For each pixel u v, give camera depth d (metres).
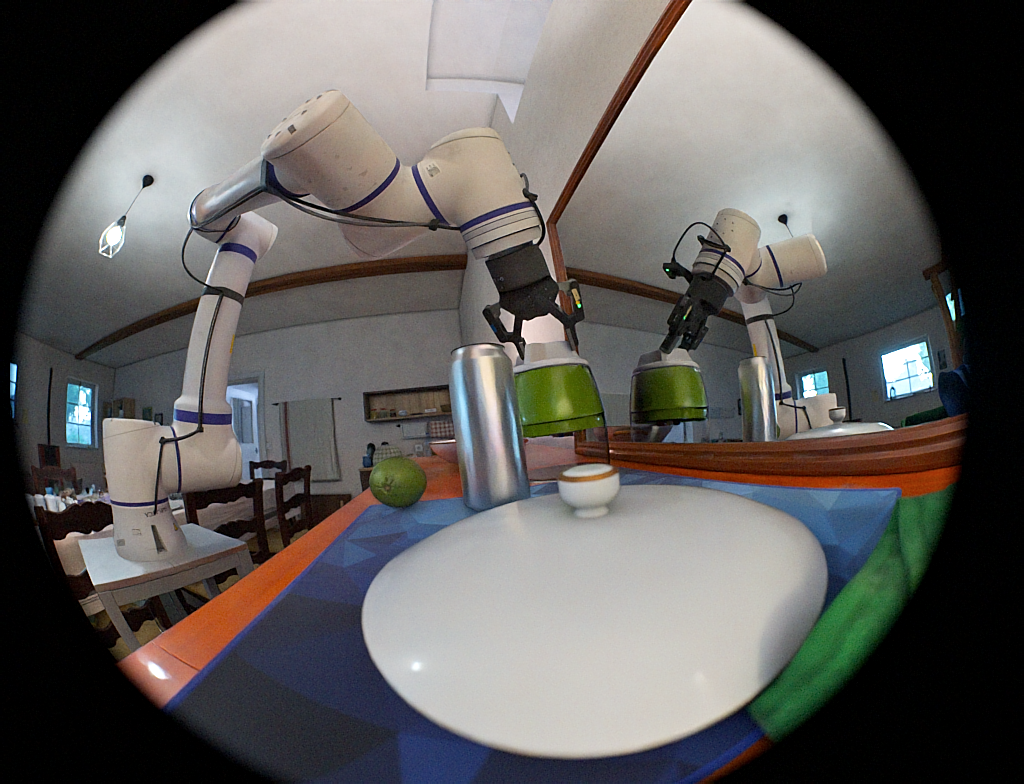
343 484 2.951
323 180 0.195
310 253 1.914
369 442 3.097
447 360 3.420
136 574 0.121
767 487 0.141
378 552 0.164
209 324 0.429
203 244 1.295
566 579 0.073
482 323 1.959
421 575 0.093
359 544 0.178
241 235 0.459
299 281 2.164
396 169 0.238
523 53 0.712
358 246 0.310
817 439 0.125
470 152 0.243
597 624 0.050
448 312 3.536
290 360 3.100
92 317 0.986
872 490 0.052
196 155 0.596
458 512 0.258
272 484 1.833
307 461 2.852
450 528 0.145
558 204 0.594
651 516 0.102
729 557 0.057
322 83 0.590
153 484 0.266
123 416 2.061
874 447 0.067
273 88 0.490
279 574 0.119
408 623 0.066
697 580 0.054
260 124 0.665
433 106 0.911
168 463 0.310
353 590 0.110
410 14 0.327
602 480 0.112
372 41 0.437
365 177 0.215
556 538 0.102
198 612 0.053
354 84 0.662
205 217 0.315
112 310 1.190
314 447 2.902
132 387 2.411
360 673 0.051
